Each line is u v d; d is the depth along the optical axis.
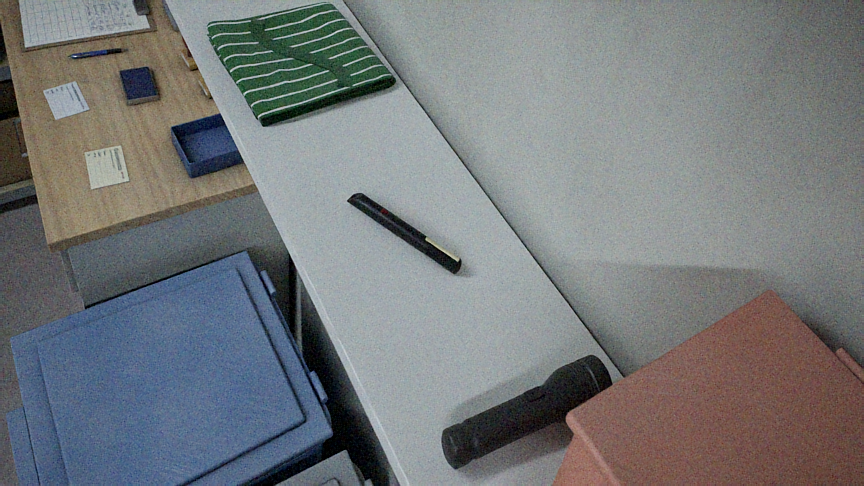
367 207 0.742
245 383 1.288
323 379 1.684
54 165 1.397
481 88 0.771
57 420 1.188
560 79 0.650
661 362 0.407
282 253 1.641
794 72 0.448
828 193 0.447
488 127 0.776
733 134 0.500
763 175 0.486
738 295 0.530
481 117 0.784
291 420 1.253
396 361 0.636
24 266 2.413
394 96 0.903
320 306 0.670
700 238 0.549
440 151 0.845
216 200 1.425
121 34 1.709
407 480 0.564
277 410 1.262
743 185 0.503
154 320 1.347
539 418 0.587
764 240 0.498
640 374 0.398
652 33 0.543
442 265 0.715
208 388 1.271
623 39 0.571
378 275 0.700
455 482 0.569
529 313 0.698
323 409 1.308
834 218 0.447
